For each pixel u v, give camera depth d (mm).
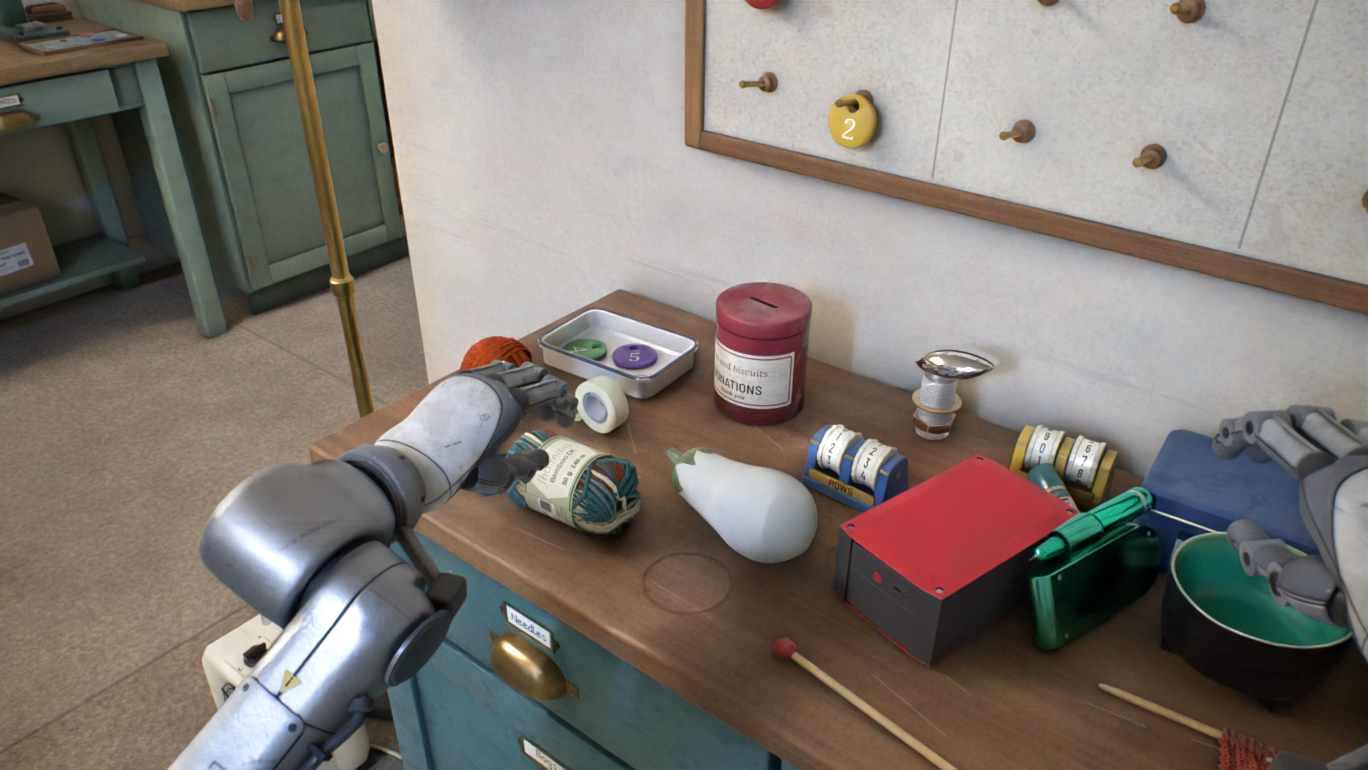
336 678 527
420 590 568
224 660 1431
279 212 2815
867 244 1043
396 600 542
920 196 955
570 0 1163
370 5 2823
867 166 984
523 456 764
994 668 727
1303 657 650
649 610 777
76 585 1927
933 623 702
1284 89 738
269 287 2927
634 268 1278
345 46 2825
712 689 710
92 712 1662
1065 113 844
